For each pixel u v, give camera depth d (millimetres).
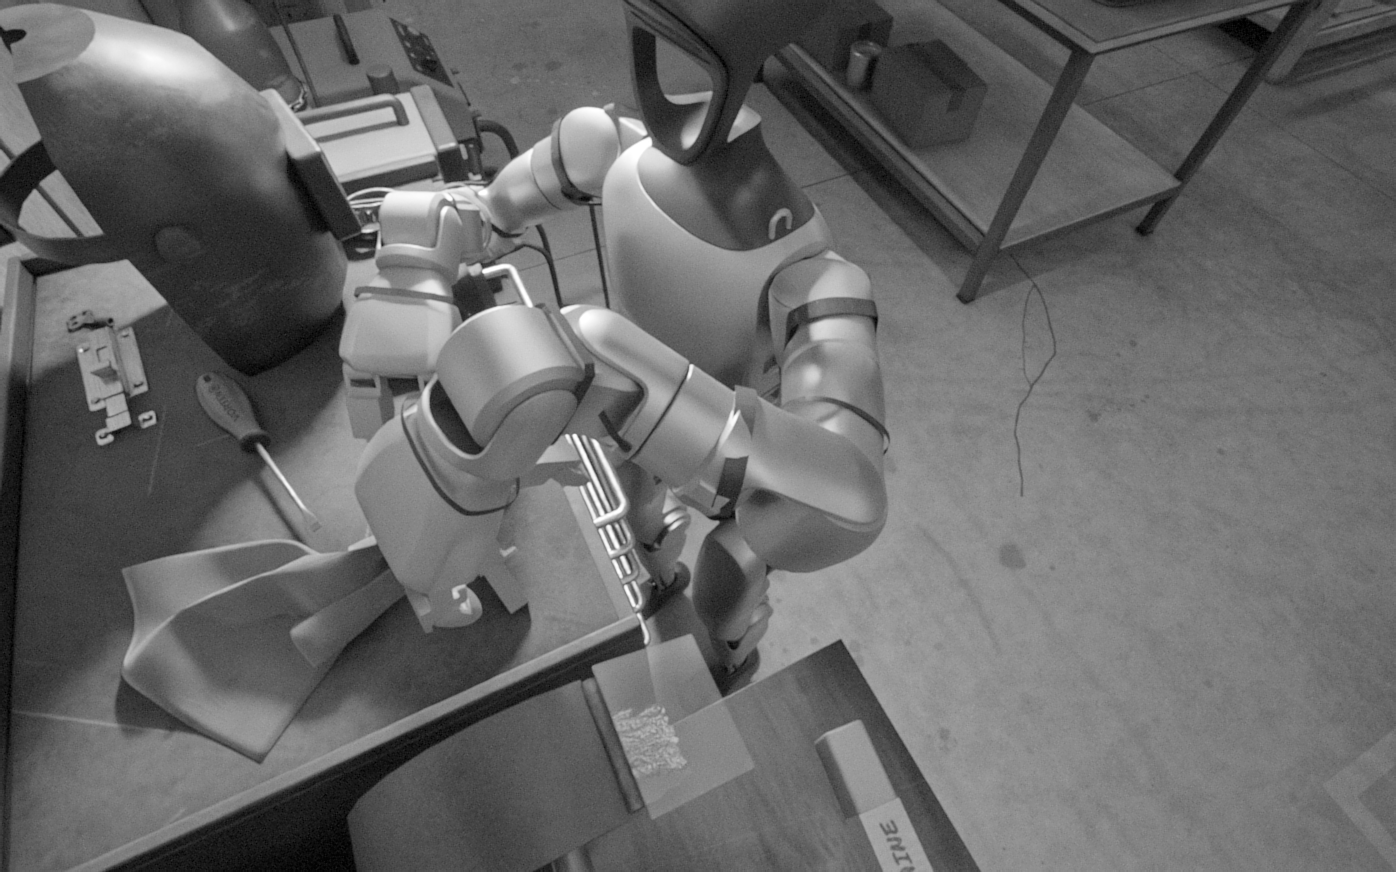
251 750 475
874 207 2295
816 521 331
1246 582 1582
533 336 276
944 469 1725
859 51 2227
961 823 1286
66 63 438
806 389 406
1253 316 2070
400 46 1690
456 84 1739
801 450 327
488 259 704
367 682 504
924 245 2197
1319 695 1442
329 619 491
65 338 675
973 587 1551
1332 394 1909
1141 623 1518
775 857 495
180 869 474
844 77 2346
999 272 2138
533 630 530
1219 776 1347
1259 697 1436
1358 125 2692
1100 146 2172
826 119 2575
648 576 1538
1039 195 2020
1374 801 1330
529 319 282
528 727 289
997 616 1515
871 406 399
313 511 580
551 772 280
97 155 448
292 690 498
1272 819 1307
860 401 395
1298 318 2072
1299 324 2058
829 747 508
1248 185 2440
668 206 518
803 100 2641
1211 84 2820
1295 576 1594
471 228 559
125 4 1560
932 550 1599
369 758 471
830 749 507
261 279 576
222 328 579
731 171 486
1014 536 1627
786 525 341
